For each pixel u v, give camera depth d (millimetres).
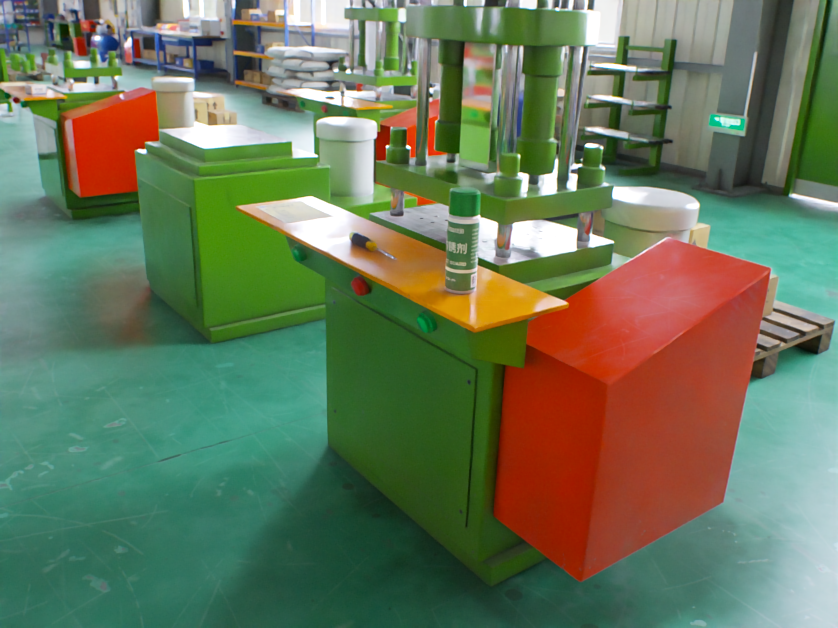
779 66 6361
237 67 13460
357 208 3585
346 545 2084
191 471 2388
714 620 1860
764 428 2759
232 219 3203
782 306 3537
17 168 6582
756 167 6701
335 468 2433
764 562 2067
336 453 2516
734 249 4935
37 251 4419
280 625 1803
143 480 2333
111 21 20991
